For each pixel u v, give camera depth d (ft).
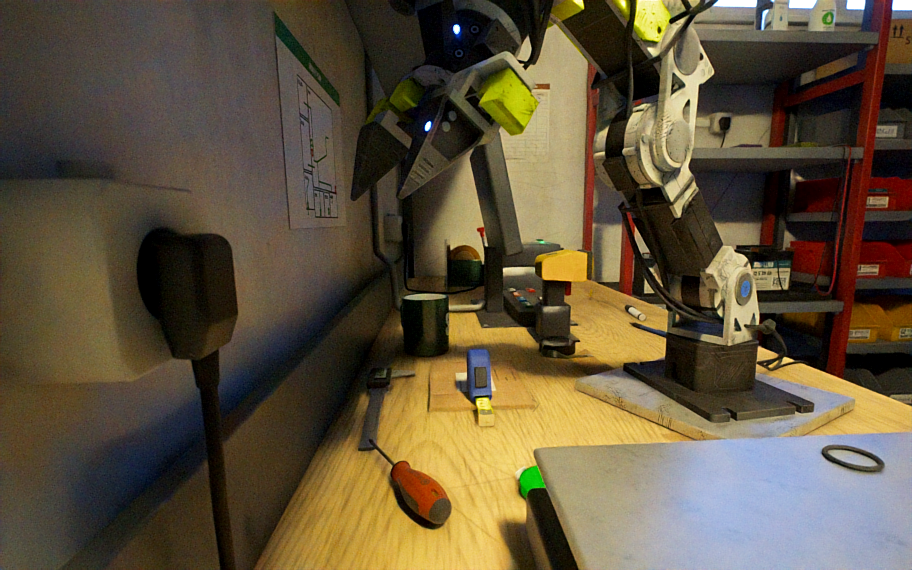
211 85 1.064
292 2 1.685
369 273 3.389
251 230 1.273
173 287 0.592
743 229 6.439
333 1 2.373
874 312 5.855
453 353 2.561
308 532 1.095
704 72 1.385
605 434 1.578
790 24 5.985
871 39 4.636
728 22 5.904
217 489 0.702
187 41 0.965
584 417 1.716
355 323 2.190
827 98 6.001
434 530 1.097
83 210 0.506
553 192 6.174
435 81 1.036
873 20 4.699
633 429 1.614
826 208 5.720
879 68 4.684
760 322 6.512
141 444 0.790
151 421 0.819
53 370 0.538
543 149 6.065
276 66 1.501
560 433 1.589
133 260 0.567
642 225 1.626
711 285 1.622
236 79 1.198
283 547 1.045
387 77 3.602
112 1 0.742
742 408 1.595
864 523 0.732
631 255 4.842
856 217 4.941
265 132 1.393
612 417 1.713
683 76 1.336
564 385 2.049
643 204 1.519
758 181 6.337
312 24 1.955
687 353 1.779
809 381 2.068
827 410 1.642
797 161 5.054
